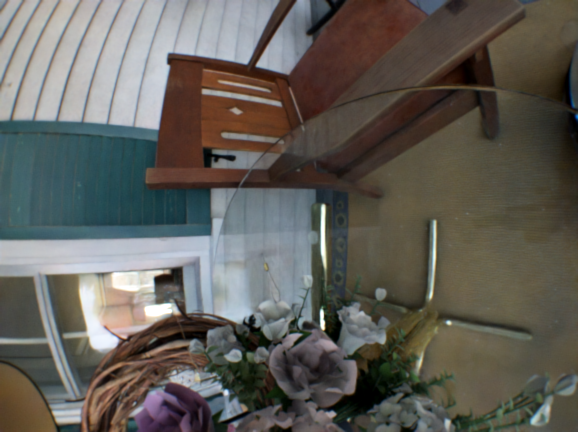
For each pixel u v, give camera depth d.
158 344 0.218
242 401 0.129
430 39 0.196
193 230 0.789
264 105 0.670
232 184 0.502
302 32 1.209
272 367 0.117
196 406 0.098
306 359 0.137
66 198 0.507
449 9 0.159
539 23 0.243
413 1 0.636
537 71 0.321
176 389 0.116
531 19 0.262
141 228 0.668
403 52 0.233
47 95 0.444
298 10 1.190
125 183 0.639
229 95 0.916
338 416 0.130
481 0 0.121
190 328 0.241
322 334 0.158
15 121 0.353
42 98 0.434
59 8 0.364
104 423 0.143
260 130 0.615
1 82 0.293
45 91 0.436
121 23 0.566
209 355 0.141
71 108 0.516
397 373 0.124
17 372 0.128
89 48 0.510
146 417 0.092
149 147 0.686
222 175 0.483
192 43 0.778
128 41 0.601
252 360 0.119
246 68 0.693
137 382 0.197
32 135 0.406
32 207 0.427
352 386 0.112
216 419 0.119
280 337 0.140
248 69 0.696
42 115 0.446
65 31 0.423
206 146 0.511
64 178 0.497
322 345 0.145
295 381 0.107
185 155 0.471
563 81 0.252
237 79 0.668
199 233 0.804
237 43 0.930
